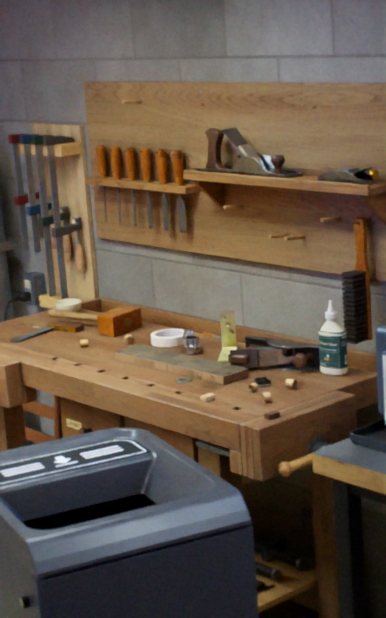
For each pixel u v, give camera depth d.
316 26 3.423
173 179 3.953
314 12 3.419
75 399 3.492
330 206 3.489
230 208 3.715
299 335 3.704
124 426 3.518
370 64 3.313
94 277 4.368
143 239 4.121
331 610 3.599
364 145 3.357
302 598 3.709
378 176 3.291
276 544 3.769
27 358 3.681
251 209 3.722
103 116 4.149
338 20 3.363
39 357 3.683
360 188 3.252
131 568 2.276
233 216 3.785
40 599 2.212
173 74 3.885
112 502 2.788
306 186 3.389
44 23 4.316
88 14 4.132
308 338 3.679
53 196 4.263
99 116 4.164
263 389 3.246
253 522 4.023
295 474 3.834
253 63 3.625
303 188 3.399
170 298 4.108
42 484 2.553
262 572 3.640
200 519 2.335
